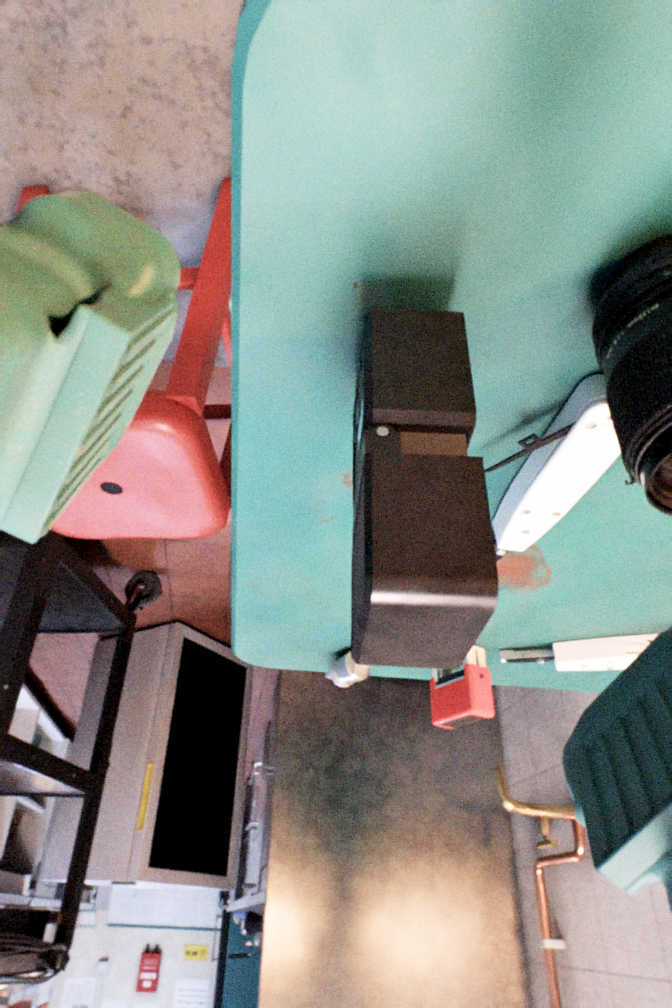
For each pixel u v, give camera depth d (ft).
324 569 1.559
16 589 4.899
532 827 5.367
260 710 11.312
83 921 18.165
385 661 0.733
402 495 0.646
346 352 0.963
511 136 0.692
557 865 4.916
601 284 0.845
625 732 0.408
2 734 4.398
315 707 6.069
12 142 3.086
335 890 5.292
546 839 4.403
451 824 5.690
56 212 0.322
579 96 0.656
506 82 0.648
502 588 1.608
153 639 8.008
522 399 1.034
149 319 0.318
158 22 2.647
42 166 3.180
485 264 0.826
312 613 1.784
